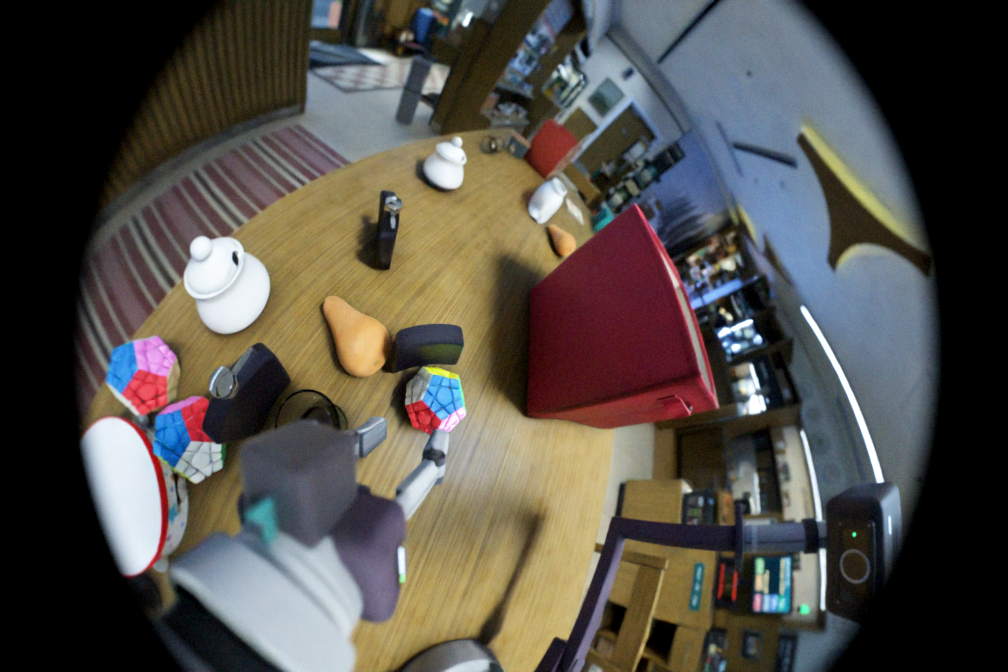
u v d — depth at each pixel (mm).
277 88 506
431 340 209
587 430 466
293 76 535
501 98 1925
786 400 1722
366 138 1168
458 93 1360
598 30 1626
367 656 113
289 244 209
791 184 943
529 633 232
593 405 264
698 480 2434
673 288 197
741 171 1869
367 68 1406
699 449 2690
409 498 74
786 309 2273
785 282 2008
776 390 1860
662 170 1411
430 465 99
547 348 372
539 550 303
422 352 225
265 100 496
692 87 1546
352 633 120
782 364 1987
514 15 741
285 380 166
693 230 3951
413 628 160
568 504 371
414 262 332
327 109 984
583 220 917
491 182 551
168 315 81
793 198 1020
